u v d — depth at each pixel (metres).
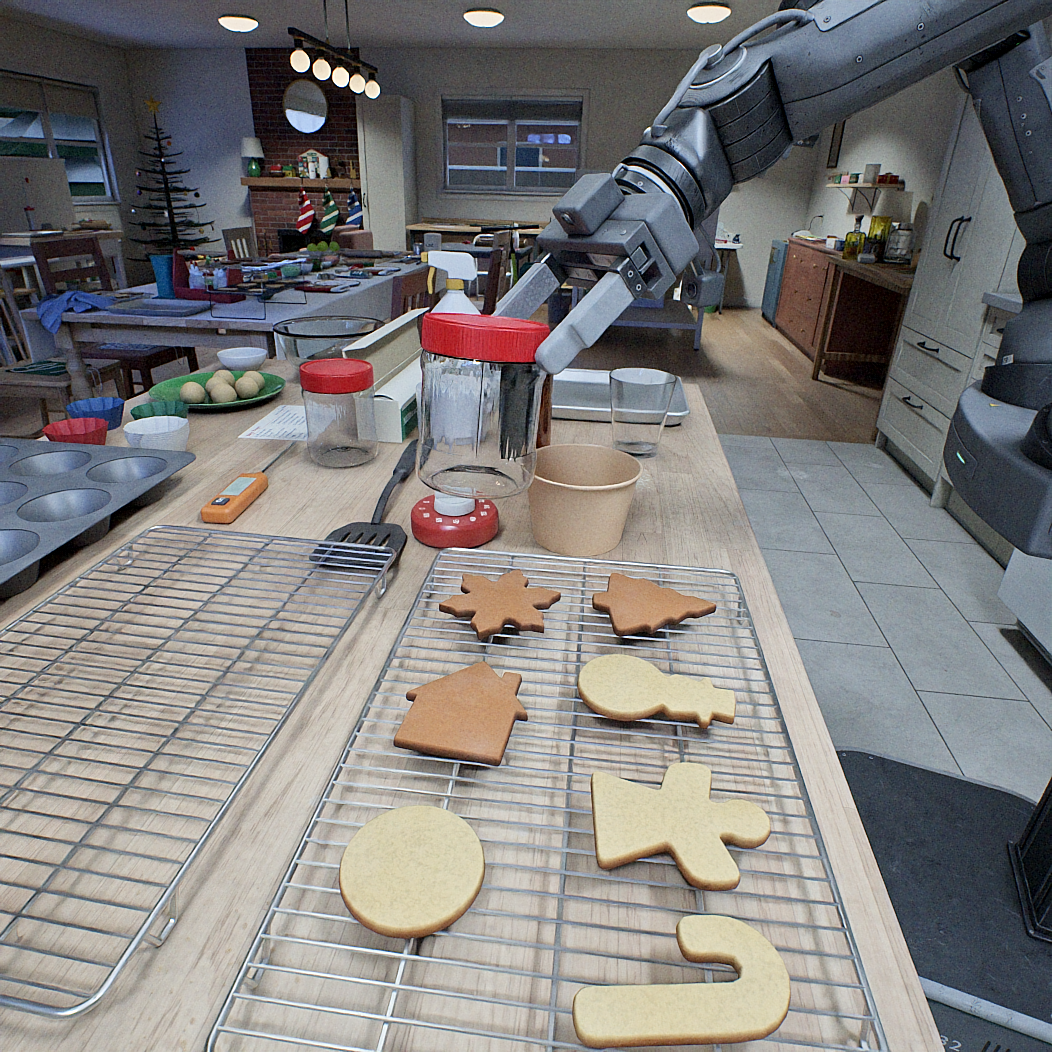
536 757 0.420
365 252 4.690
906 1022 0.288
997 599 2.361
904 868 1.112
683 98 0.470
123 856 0.350
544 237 0.503
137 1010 0.284
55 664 0.462
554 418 1.035
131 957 0.287
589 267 0.486
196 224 8.260
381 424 0.909
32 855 0.348
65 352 2.735
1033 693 1.911
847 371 5.241
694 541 0.685
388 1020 0.266
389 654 0.476
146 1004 0.287
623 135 7.697
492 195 8.146
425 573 0.615
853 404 4.541
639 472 0.641
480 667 0.454
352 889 0.308
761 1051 0.277
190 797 0.361
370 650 0.512
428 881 0.313
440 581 0.603
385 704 0.459
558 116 7.729
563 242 0.483
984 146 2.814
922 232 4.744
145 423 0.859
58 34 7.063
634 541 0.681
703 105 0.458
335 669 0.491
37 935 0.311
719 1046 0.262
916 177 4.909
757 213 7.848
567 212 0.450
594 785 0.366
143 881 0.316
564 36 6.854
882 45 0.423
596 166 7.868
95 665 0.487
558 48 7.423
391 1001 0.274
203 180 8.523
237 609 0.556
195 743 0.422
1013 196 0.894
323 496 0.759
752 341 6.388
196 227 8.785
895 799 1.241
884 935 0.322
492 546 0.664
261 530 0.682
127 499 0.658
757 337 6.571
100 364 3.133
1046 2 0.402
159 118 8.278
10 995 0.288
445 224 8.050
